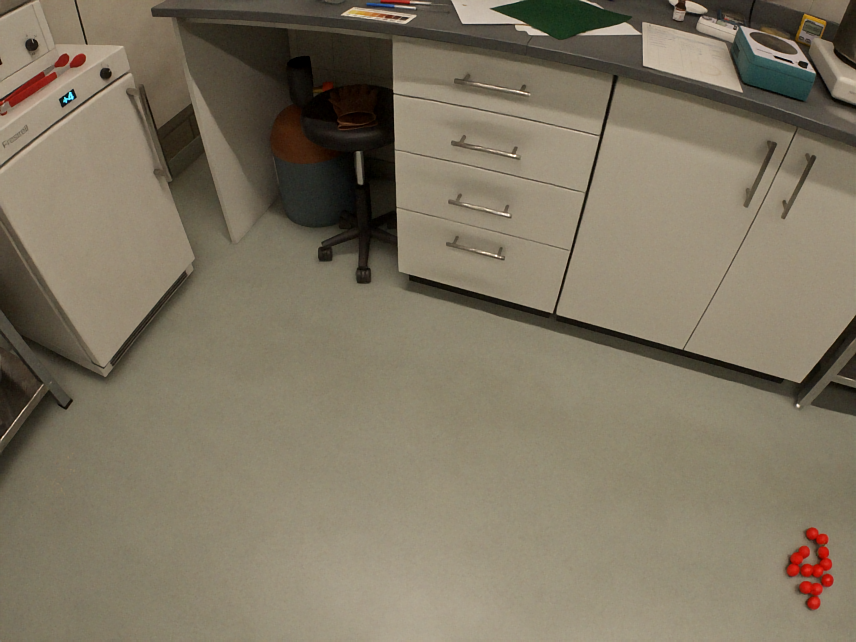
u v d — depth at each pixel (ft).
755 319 4.453
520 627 3.707
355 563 4.023
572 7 3.914
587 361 5.360
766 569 3.901
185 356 5.287
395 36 3.785
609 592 3.869
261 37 5.587
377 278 6.057
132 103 4.219
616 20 3.828
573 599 3.843
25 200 3.455
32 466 4.353
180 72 6.728
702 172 3.707
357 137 4.659
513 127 4.020
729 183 3.679
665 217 4.097
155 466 4.477
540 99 3.776
